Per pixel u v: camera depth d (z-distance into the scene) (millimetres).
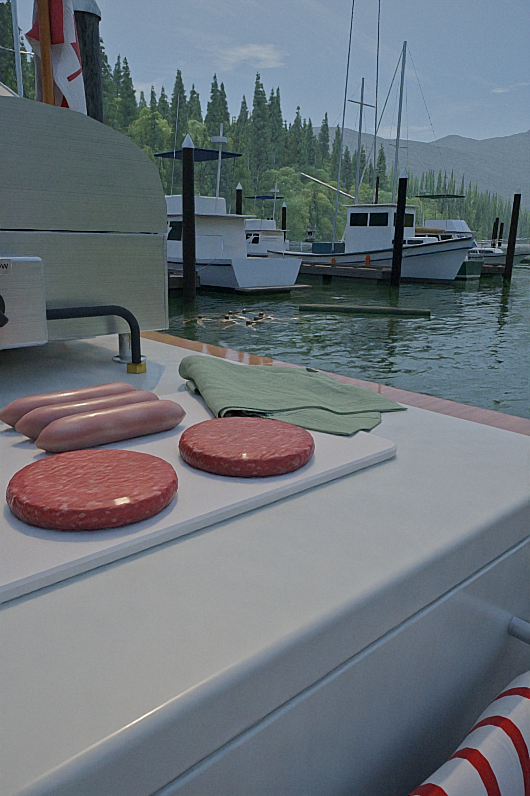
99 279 731
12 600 281
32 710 216
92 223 710
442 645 360
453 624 365
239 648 251
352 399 622
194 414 550
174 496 368
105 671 236
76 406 477
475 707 418
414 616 333
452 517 375
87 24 5461
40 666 238
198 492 382
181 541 339
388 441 488
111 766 203
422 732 367
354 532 353
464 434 538
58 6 1328
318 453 457
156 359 836
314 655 271
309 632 267
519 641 451
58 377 719
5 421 488
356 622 289
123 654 246
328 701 287
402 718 344
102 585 294
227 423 472
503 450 499
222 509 361
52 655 245
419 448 499
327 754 296
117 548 314
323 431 506
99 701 221
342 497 401
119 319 760
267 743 260
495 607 405
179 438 484
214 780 241
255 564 316
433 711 371
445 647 364
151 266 775
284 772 274
